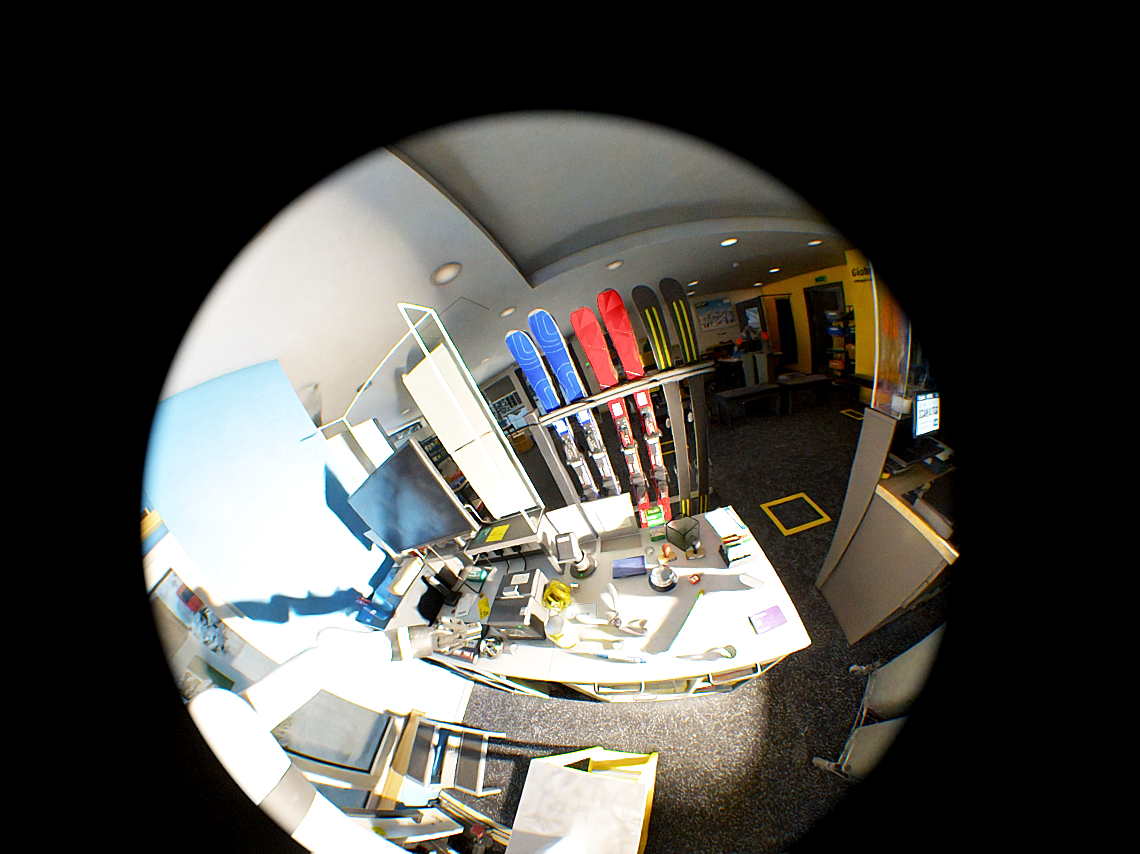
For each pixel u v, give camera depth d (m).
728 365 4.047
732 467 1.872
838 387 1.772
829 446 1.266
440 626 0.400
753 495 1.486
